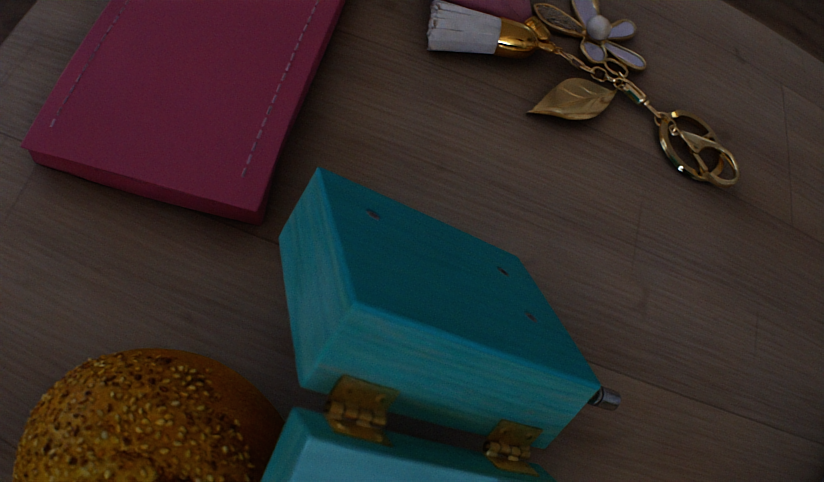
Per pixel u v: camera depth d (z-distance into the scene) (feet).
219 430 0.438
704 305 0.673
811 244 0.748
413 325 0.379
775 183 0.779
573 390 0.447
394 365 0.393
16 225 0.575
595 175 0.719
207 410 0.445
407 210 0.532
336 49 0.731
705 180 0.745
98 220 0.594
